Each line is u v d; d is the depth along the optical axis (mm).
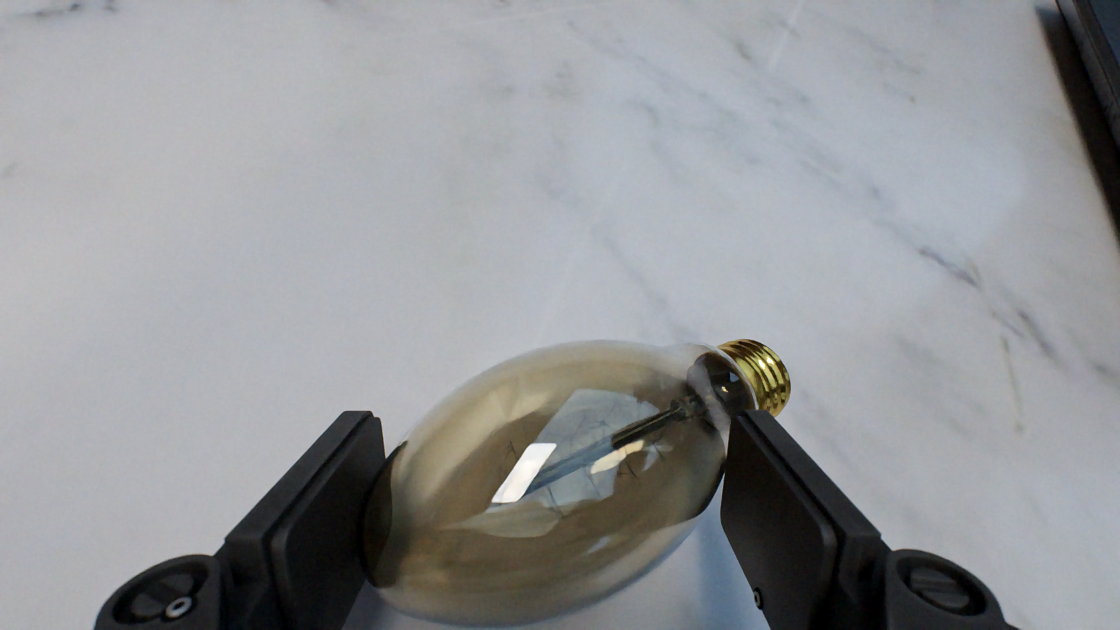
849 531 65
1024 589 134
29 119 176
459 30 227
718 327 164
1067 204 212
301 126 188
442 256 166
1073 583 136
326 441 87
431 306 157
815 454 146
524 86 213
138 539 119
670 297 168
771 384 128
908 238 193
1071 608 133
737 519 99
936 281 184
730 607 125
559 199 184
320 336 148
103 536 118
